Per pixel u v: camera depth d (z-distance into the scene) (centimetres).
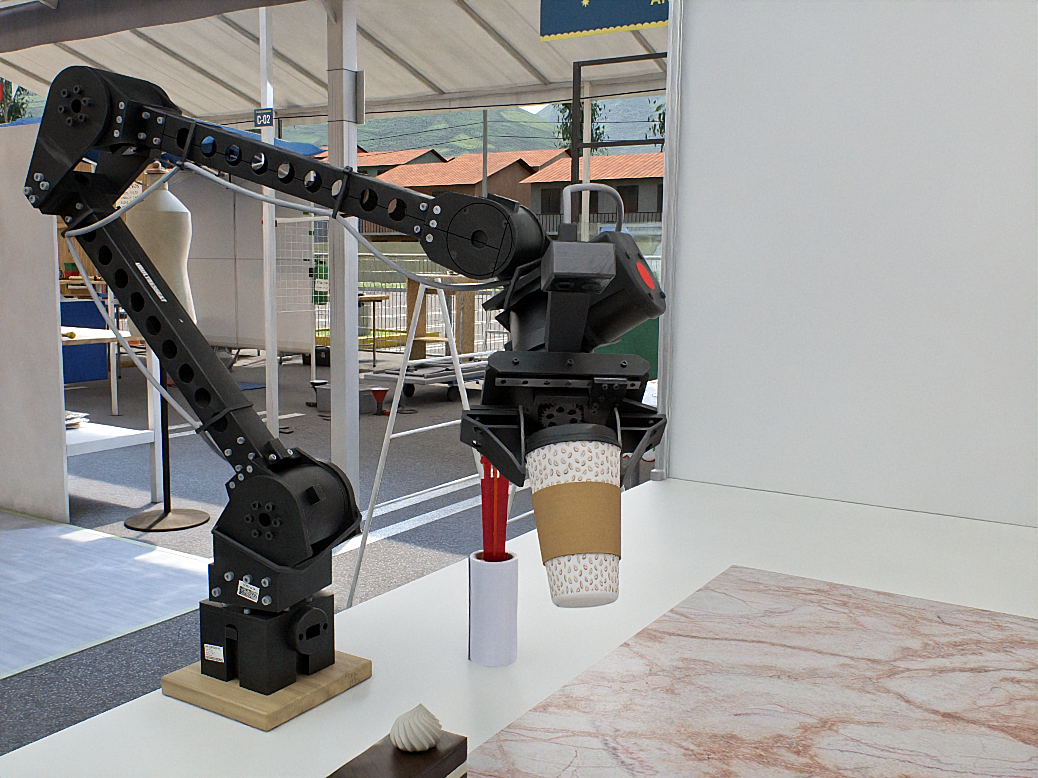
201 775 74.1
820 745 79.5
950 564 129.2
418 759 68.1
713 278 171.2
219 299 918.2
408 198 77.4
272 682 84.2
